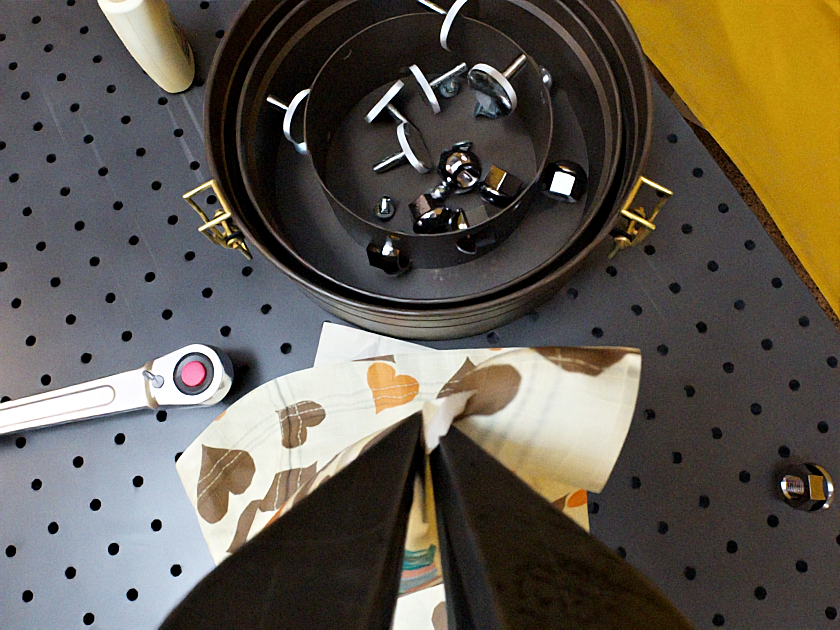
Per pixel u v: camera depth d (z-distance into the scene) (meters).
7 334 0.347
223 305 0.346
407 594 0.189
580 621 0.060
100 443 0.331
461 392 0.116
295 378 0.329
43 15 0.397
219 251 0.354
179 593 0.312
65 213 0.363
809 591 0.301
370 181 0.360
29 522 0.322
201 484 0.311
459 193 0.356
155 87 0.381
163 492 0.324
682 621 0.060
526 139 0.362
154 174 0.367
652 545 0.309
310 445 0.317
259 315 0.344
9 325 0.348
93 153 0.372
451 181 0.337
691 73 0.346
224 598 0.061
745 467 0.316
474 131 0.365
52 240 0.359
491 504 0.083
